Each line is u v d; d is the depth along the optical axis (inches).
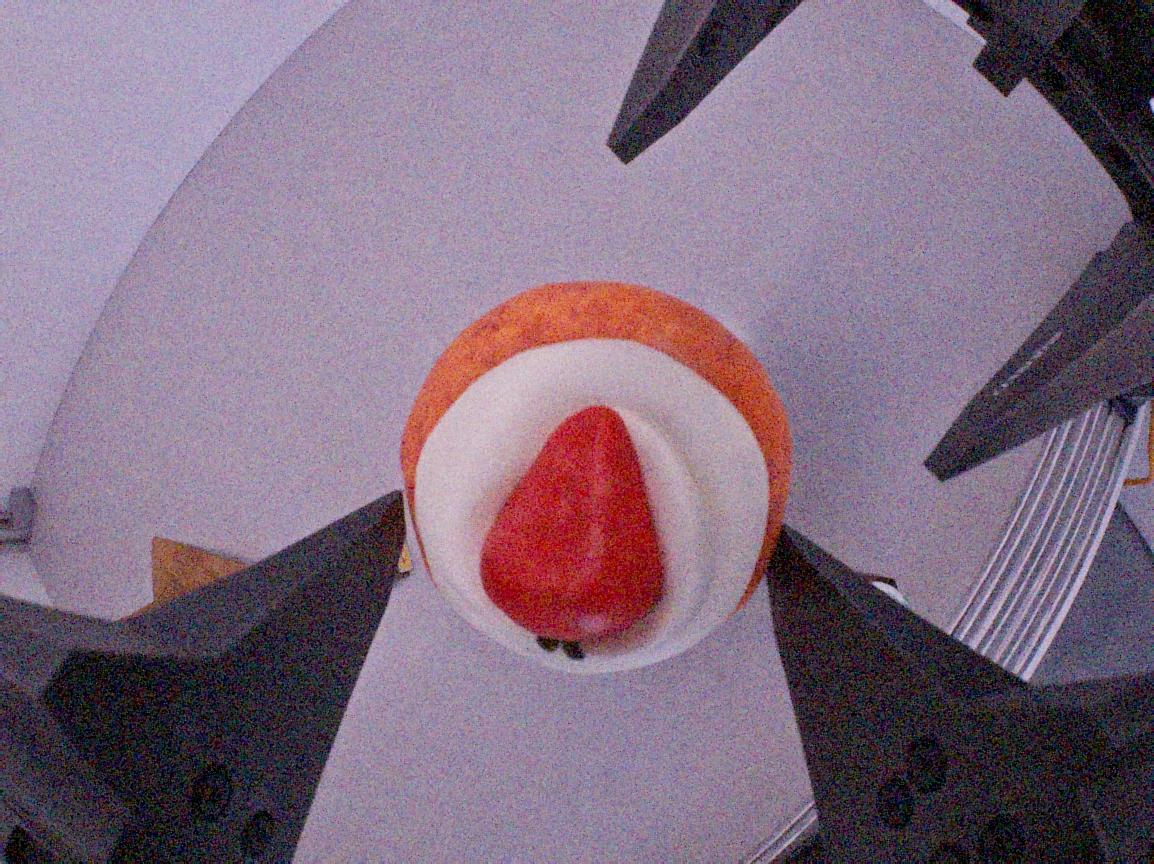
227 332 17.12
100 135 12.92
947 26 15.55
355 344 16.46
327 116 17.65
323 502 16.10
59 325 16.16
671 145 16.07
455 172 16.72
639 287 3.70
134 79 12.61
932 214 14.99
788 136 15.73
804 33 16.08
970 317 14.56
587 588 2.80
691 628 3.41
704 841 13.88
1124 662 35.20
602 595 2.81
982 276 14.62
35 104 9.14
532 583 2.84
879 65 15.66
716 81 3.75
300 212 17.26
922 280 14.85
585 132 16.40
